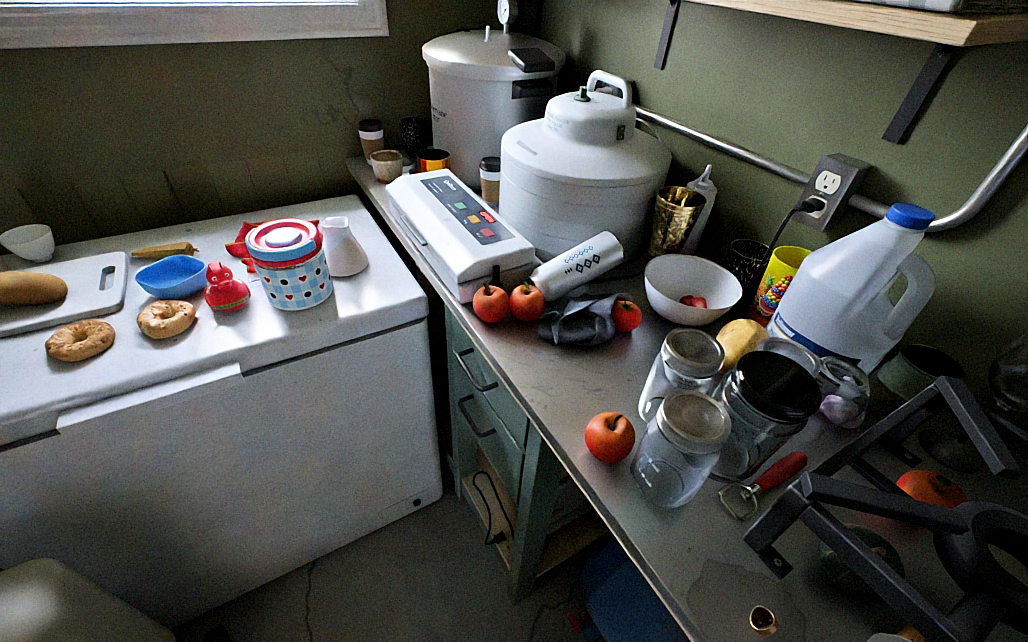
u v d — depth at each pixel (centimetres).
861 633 43.5
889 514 39.8
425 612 121.4
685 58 86.1
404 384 100.8
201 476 87.5
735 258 78.2
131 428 74.0
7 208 97.6
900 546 50.2
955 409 50.0
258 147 114.3
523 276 81.3
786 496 43.0
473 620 120.5
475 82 96.9
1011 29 41.8
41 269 86.2
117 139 99.8
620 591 96.5
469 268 73.9
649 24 90.8
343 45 110.3
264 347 77.0
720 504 52.9
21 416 64.1
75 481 74.7
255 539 107.4
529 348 71.4
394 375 97.5
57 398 65.8
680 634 88.1
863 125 64.9
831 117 68.1
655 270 81.2
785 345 55.4
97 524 82.0
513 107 100.6
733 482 53.9
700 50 83.0
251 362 77.3
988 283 58.3
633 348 72.6
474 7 119.8
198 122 105.2
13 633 60.4
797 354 54.3
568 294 82.8
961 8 42.5
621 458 53.8
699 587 46.0
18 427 64.6
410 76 122.2
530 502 84.7
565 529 126.4
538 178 79.4
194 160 109.2
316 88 112.9
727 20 77.2
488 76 95.4
